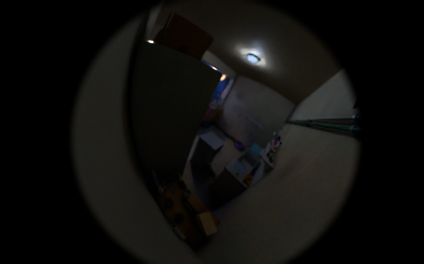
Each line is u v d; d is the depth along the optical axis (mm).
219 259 161
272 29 334
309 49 262
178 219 493
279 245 100
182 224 484
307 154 396
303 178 296
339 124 167
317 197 135
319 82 514
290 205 239
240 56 1435
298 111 1429
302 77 755
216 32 775
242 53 1250
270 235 170
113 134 81
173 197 670
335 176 106
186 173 1813
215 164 2429
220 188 1503
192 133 740
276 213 273
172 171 927
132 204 68
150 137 450
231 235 338
